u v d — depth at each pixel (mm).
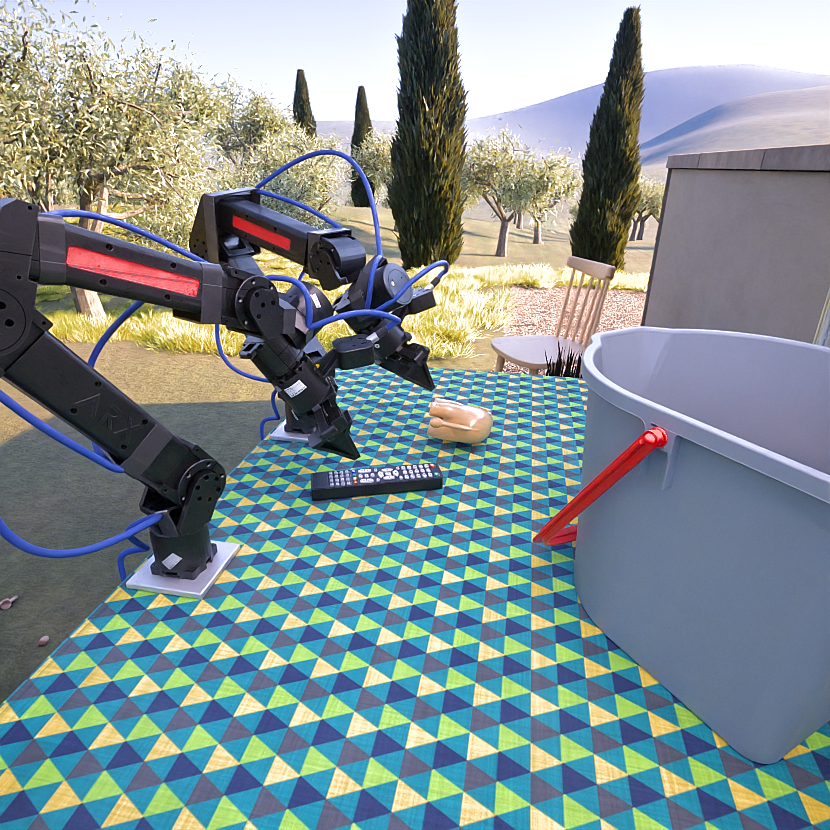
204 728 475
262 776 438
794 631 391
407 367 859
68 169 6893
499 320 4783
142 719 482
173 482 592
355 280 864
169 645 556
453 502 797
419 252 11942
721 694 459
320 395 705
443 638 568
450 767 446
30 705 493
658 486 467
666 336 655
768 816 415
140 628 575
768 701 423
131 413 533
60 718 482
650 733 475
